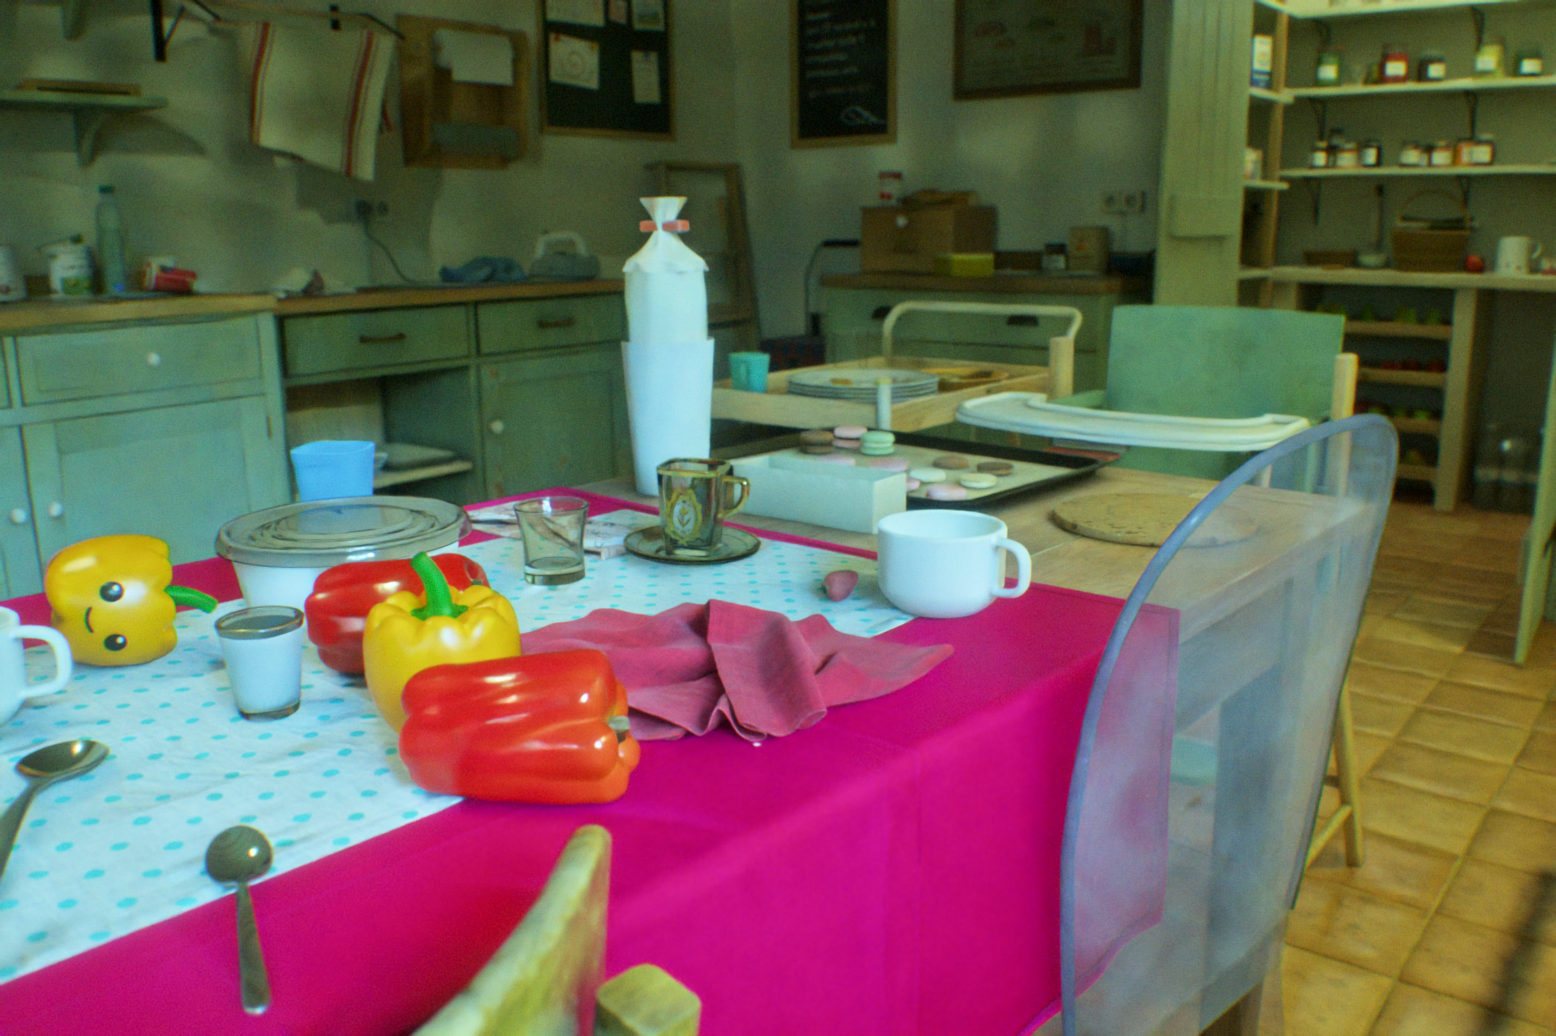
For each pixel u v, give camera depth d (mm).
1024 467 1459
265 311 2794
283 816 614
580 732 602
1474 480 4540
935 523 976
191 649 862
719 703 705
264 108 2993
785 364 4320
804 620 879
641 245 4453
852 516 1185
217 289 3281
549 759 601
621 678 781
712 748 693
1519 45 4412
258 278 3366
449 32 3556
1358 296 4941
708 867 563
